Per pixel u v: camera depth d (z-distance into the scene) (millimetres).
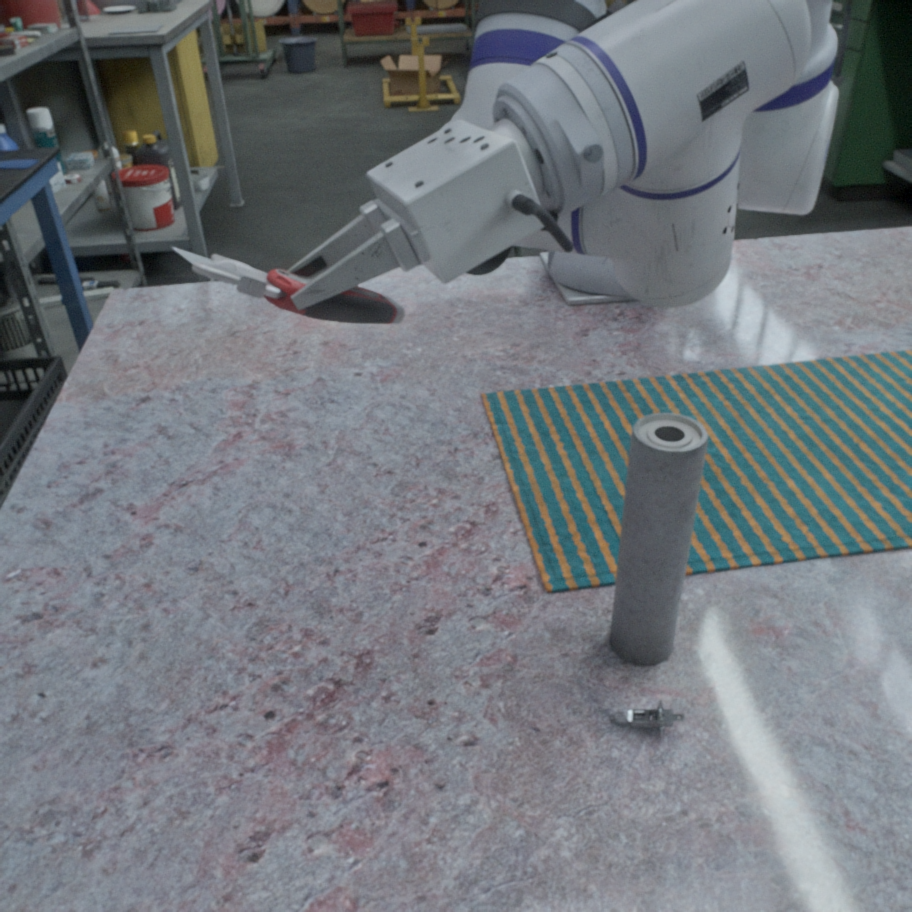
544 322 1152
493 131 542
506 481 850
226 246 3599
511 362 1059
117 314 1214
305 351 1101
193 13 3209
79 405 1001
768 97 566
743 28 522
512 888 507
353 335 1136
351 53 7638
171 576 746
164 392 1021
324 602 714
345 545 775
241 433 939
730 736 591
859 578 719
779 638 666
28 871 524
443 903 501
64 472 886
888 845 522
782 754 578
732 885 504
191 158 3990
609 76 516
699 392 977
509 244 533
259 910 500
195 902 505
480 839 533
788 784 559
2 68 2072
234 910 501
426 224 510
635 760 578
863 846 522
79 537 795
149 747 598
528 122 524
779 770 568
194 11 3235
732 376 1005
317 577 740
